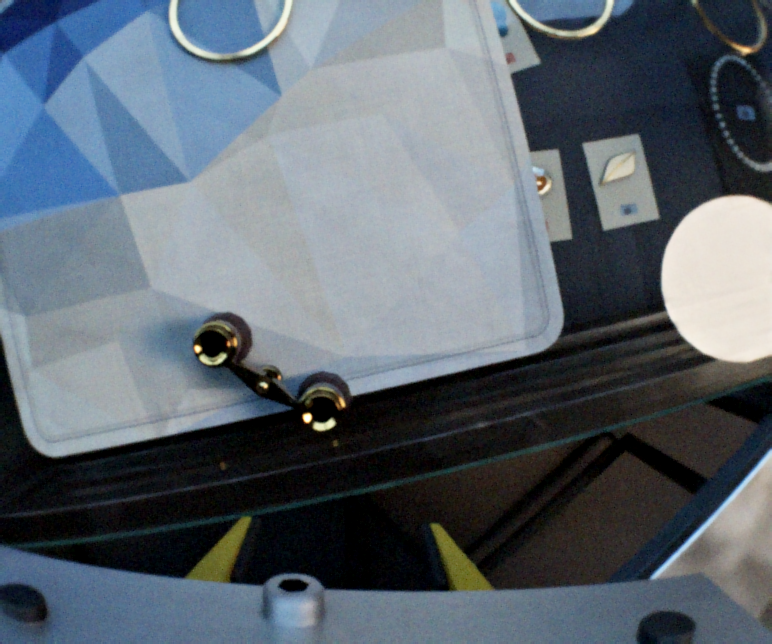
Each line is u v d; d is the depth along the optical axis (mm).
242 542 135
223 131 344
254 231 350
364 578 805
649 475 1362
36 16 330
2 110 334
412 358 359
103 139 340
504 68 350
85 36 334
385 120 349
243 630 55
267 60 343
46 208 341
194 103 342
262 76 343
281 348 355
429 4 345
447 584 120
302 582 60
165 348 351
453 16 347
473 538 1348
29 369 347
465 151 353
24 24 330
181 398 354
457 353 361
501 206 356
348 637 55
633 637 54
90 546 1303
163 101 341
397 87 348
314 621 58
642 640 52
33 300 345
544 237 359
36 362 347
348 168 350
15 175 338
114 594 58
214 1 338
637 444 1148
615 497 1361
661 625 53
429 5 345
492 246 357
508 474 1342
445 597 64
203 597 60
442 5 346
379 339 358
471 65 349
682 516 428
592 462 1230
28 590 51
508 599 64
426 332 359
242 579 121
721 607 57
